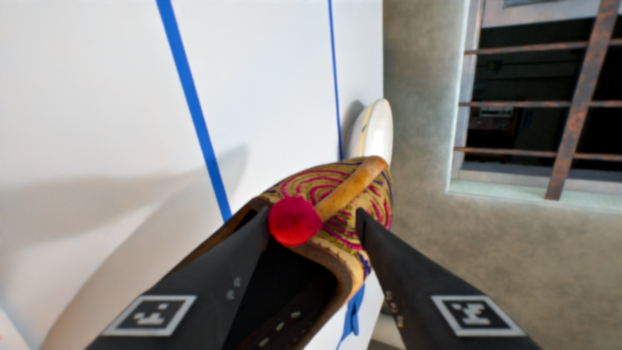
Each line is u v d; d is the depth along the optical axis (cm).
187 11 23.5
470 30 74.8
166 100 22.8
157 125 22.3
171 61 22.7
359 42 58.1
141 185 21.8
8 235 15.6
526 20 72.5
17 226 15.9
